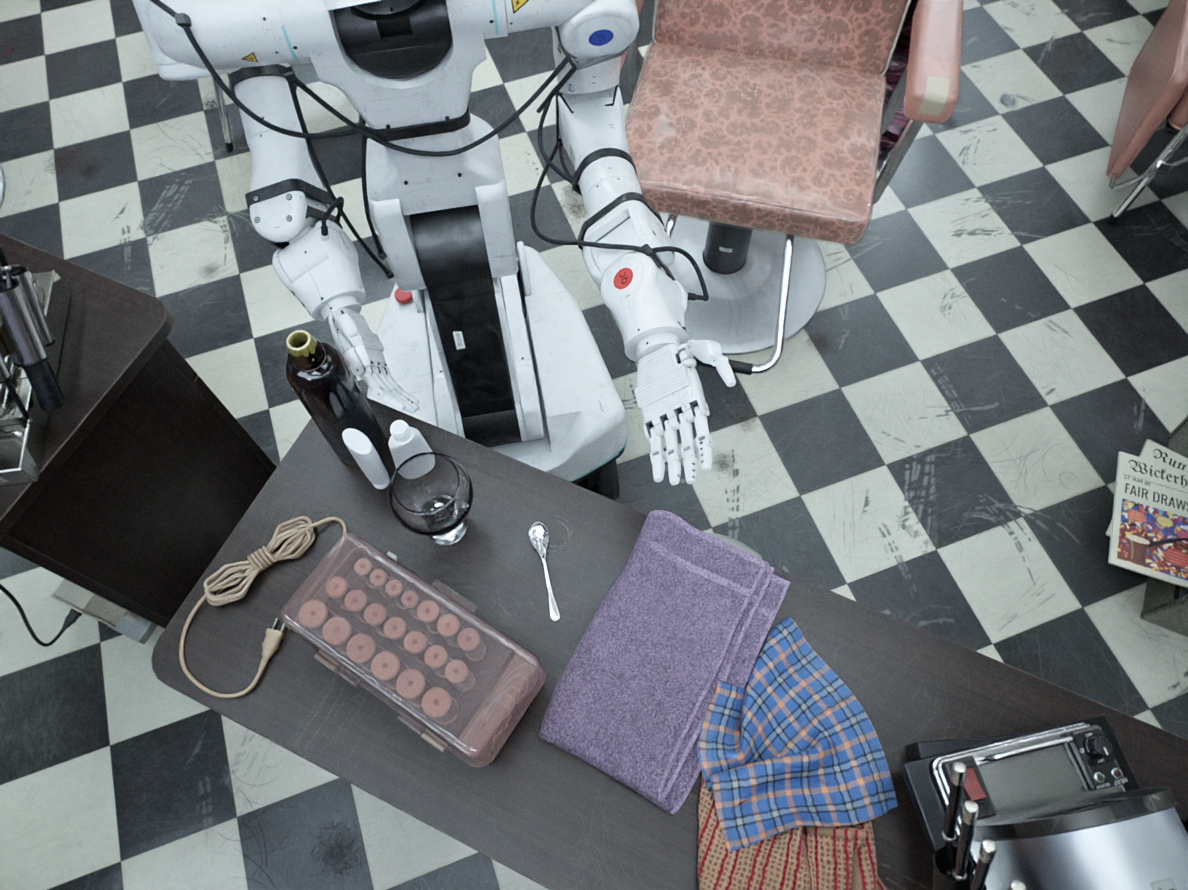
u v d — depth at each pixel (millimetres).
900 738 1004
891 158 1695
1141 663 1768
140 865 1626
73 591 1625
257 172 1101
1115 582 1850
